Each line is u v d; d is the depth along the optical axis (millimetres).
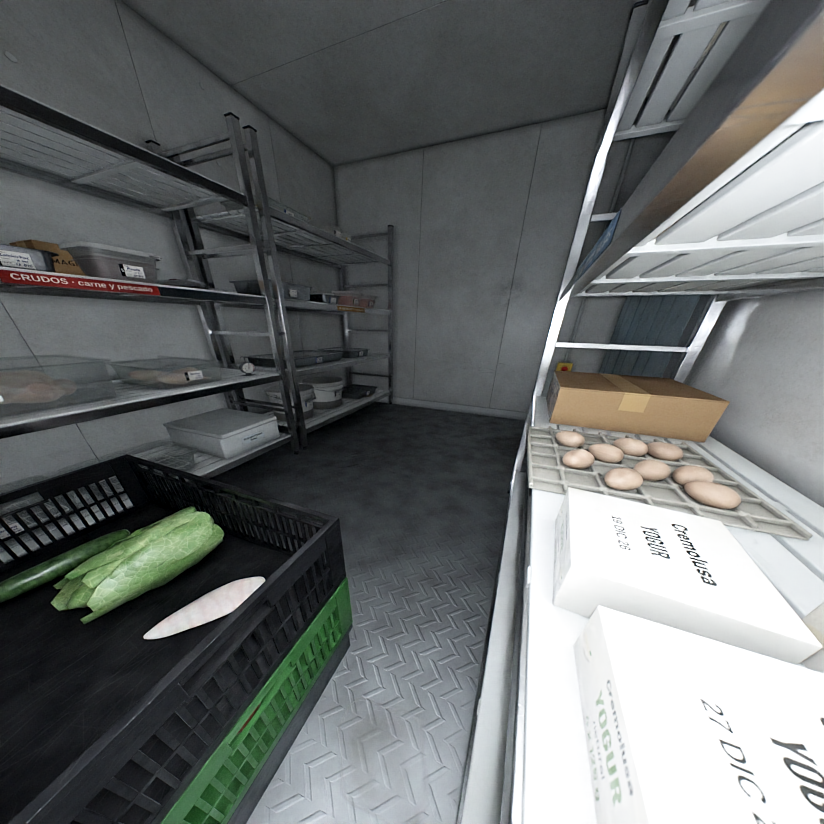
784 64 78
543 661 210
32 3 821
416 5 967
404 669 611
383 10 984
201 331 1429
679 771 122
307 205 1847
